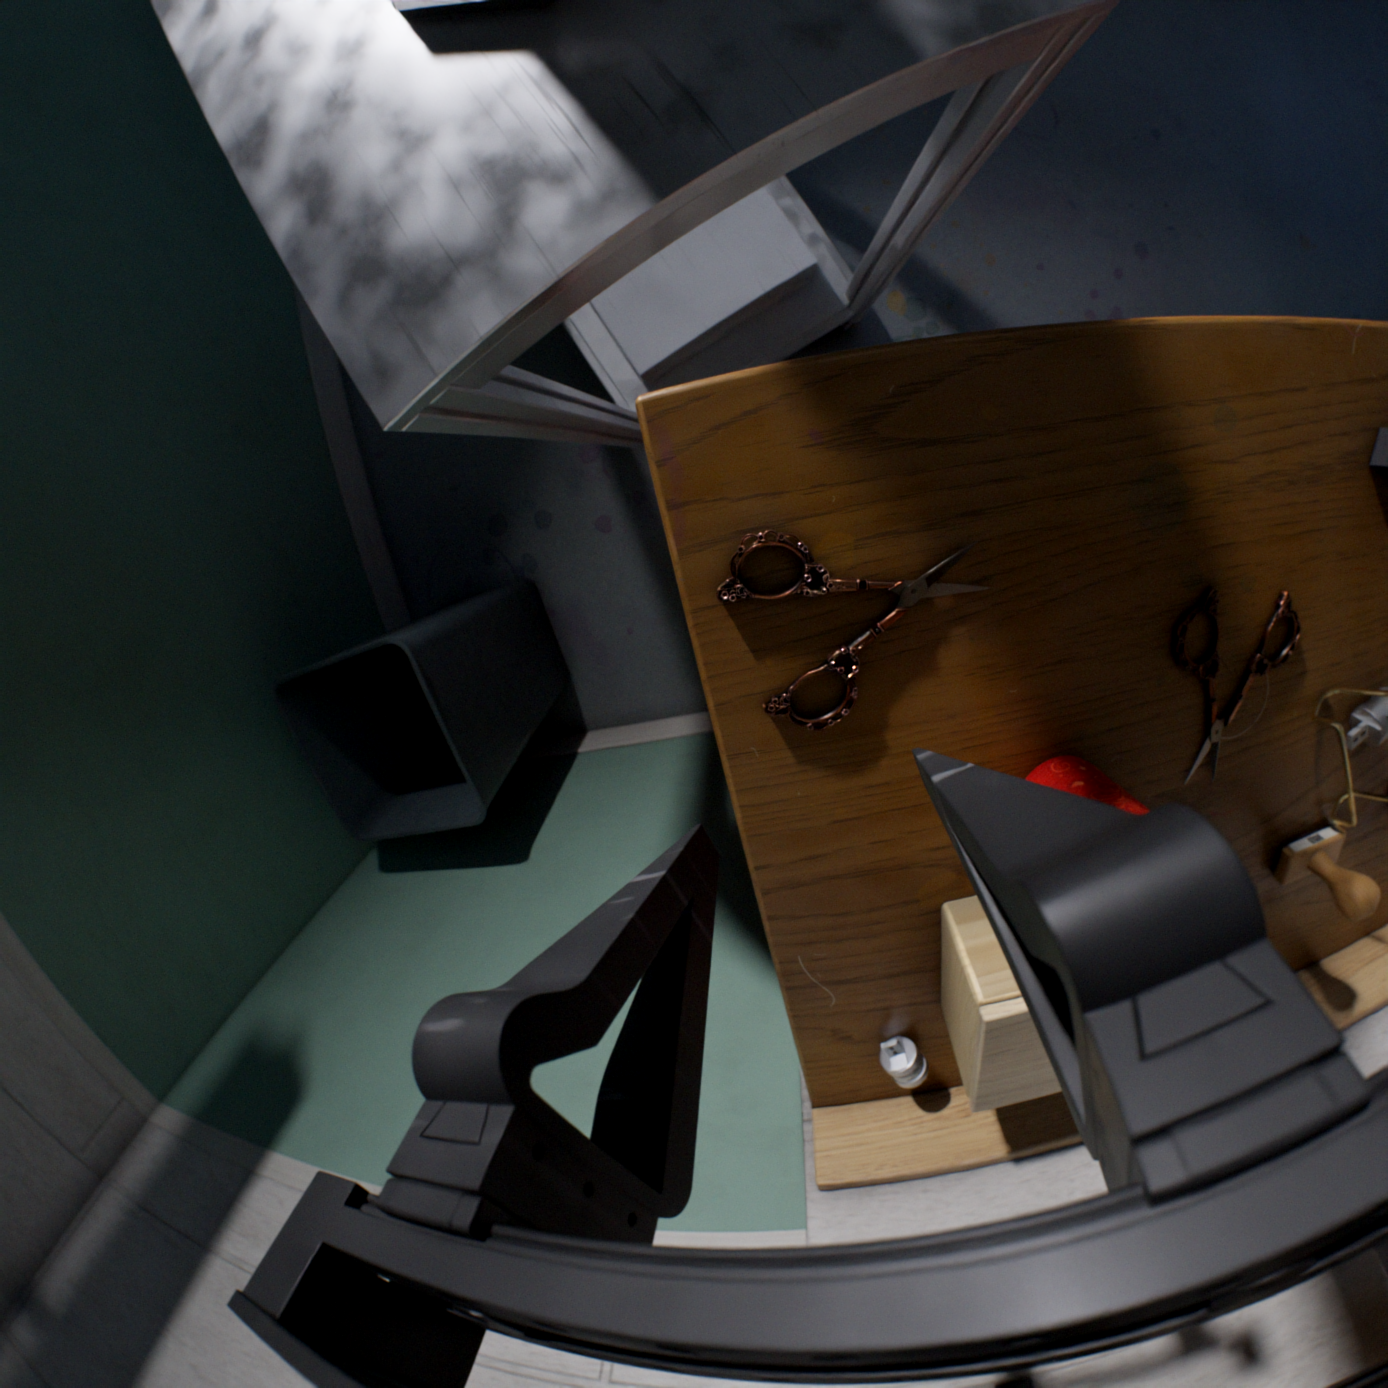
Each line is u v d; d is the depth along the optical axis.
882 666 0.258
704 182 0.214
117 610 0.533
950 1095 0.368
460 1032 0.063
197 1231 0.267
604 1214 0.058
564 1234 0.050
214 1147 0.362
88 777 0.458
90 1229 0.222
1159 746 0.263
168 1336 0.160
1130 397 0.208
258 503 0.814
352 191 0.211
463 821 0.779
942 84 0.210
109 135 0.411
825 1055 0.361
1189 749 0.263
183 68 0.172
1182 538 0.226
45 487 0.427
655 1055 0.089
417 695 1.071
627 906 0.098
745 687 0.265
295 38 0.174
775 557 0.244
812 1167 0.351
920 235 0.530
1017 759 0.270
